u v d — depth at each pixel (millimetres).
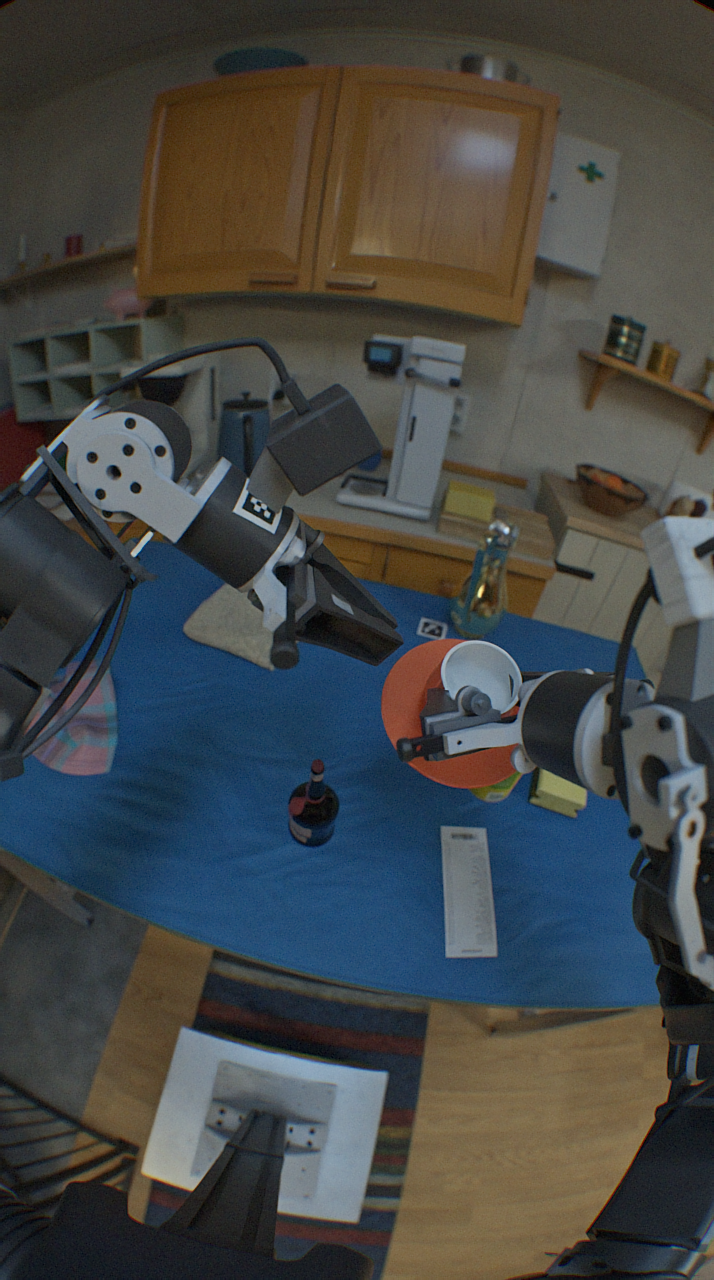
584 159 552
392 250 754
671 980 163
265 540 230
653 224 694
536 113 421
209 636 796
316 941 476
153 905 477
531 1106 794
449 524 1016
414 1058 913
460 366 816
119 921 1090
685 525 125
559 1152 667
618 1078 823
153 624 844
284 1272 60
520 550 1015
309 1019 976
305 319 1142
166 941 1079
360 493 1078
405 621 935
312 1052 908
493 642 920
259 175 637
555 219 711
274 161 608
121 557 195
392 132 531
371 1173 652
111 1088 727
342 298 1011
